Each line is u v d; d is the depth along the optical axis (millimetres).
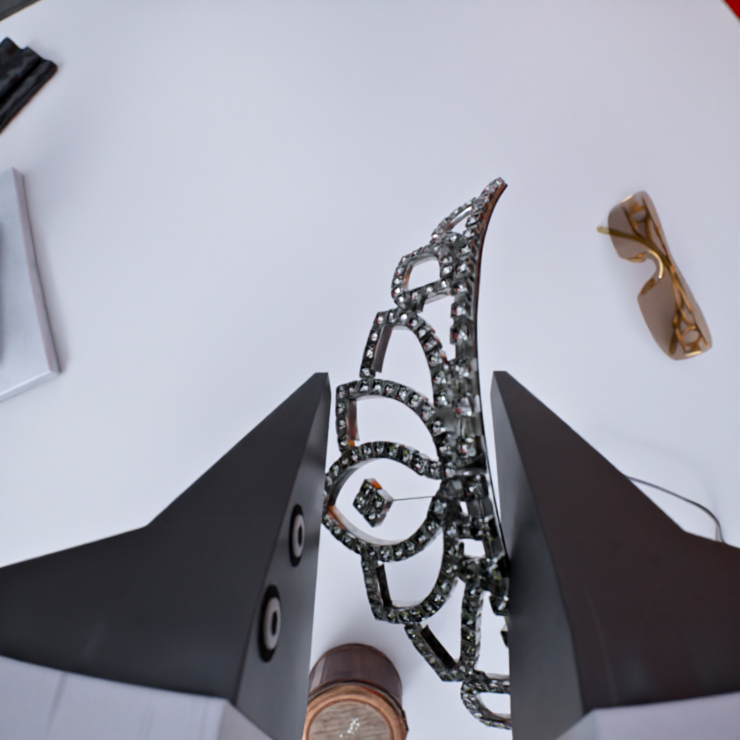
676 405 381
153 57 461
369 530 374
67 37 475
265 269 413
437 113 435
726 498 366
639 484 371
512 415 78
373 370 98
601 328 395
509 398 82
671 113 430
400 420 387
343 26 458
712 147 422
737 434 374
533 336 395
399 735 275
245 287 411
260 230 420
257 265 414
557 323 397
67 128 450
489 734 342
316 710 279
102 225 428
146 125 445
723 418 377
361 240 415
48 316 414
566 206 415
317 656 358
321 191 424
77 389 401
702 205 412
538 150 425
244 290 411
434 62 446
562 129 429
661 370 387
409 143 430
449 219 106
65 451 392
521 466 67
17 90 445
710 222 408
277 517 60
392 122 435
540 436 72
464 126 432
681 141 424
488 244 410
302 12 464
